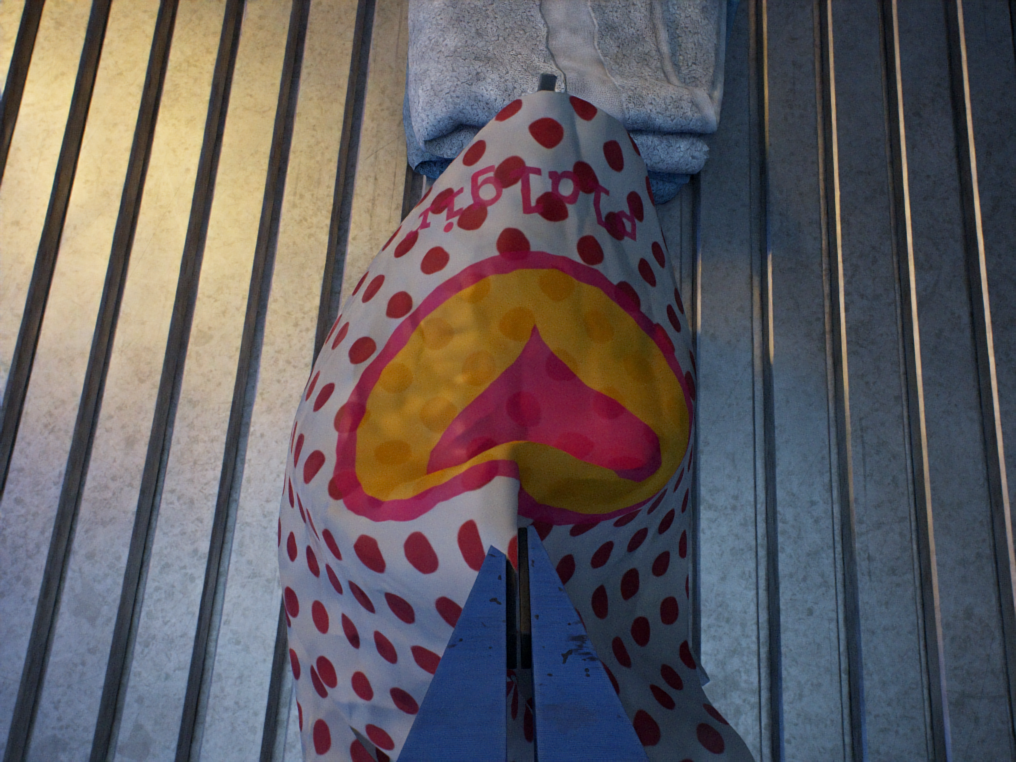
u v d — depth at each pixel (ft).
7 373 1.193
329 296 1.264
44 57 1.332
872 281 1.246
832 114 1.325
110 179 1.277
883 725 1.082
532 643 0.444
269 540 1.135
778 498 1.158
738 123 1.315
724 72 1.340
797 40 1.357
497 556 0.519
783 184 1.288
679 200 1.278
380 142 1.299
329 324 1.260
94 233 1.253
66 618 1.106
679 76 1.179
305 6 1.409
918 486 1.189
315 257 1.247
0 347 1.204
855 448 1.178
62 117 1.304
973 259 1.280
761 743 1.077
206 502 1.148
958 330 1.227
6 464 1.193
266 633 1.103
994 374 1.211
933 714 1.115
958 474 1.170
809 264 1.252
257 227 1.258
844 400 1.202
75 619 1.105
